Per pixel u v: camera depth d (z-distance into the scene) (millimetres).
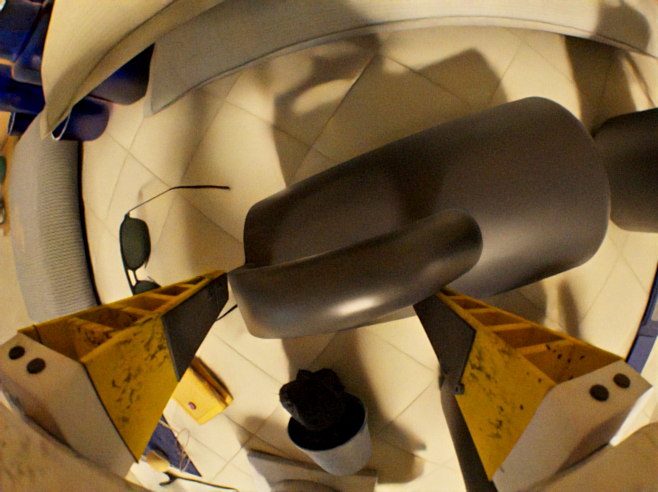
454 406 206
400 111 237
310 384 235
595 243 116
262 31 171
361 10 162
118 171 307
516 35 197
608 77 174
